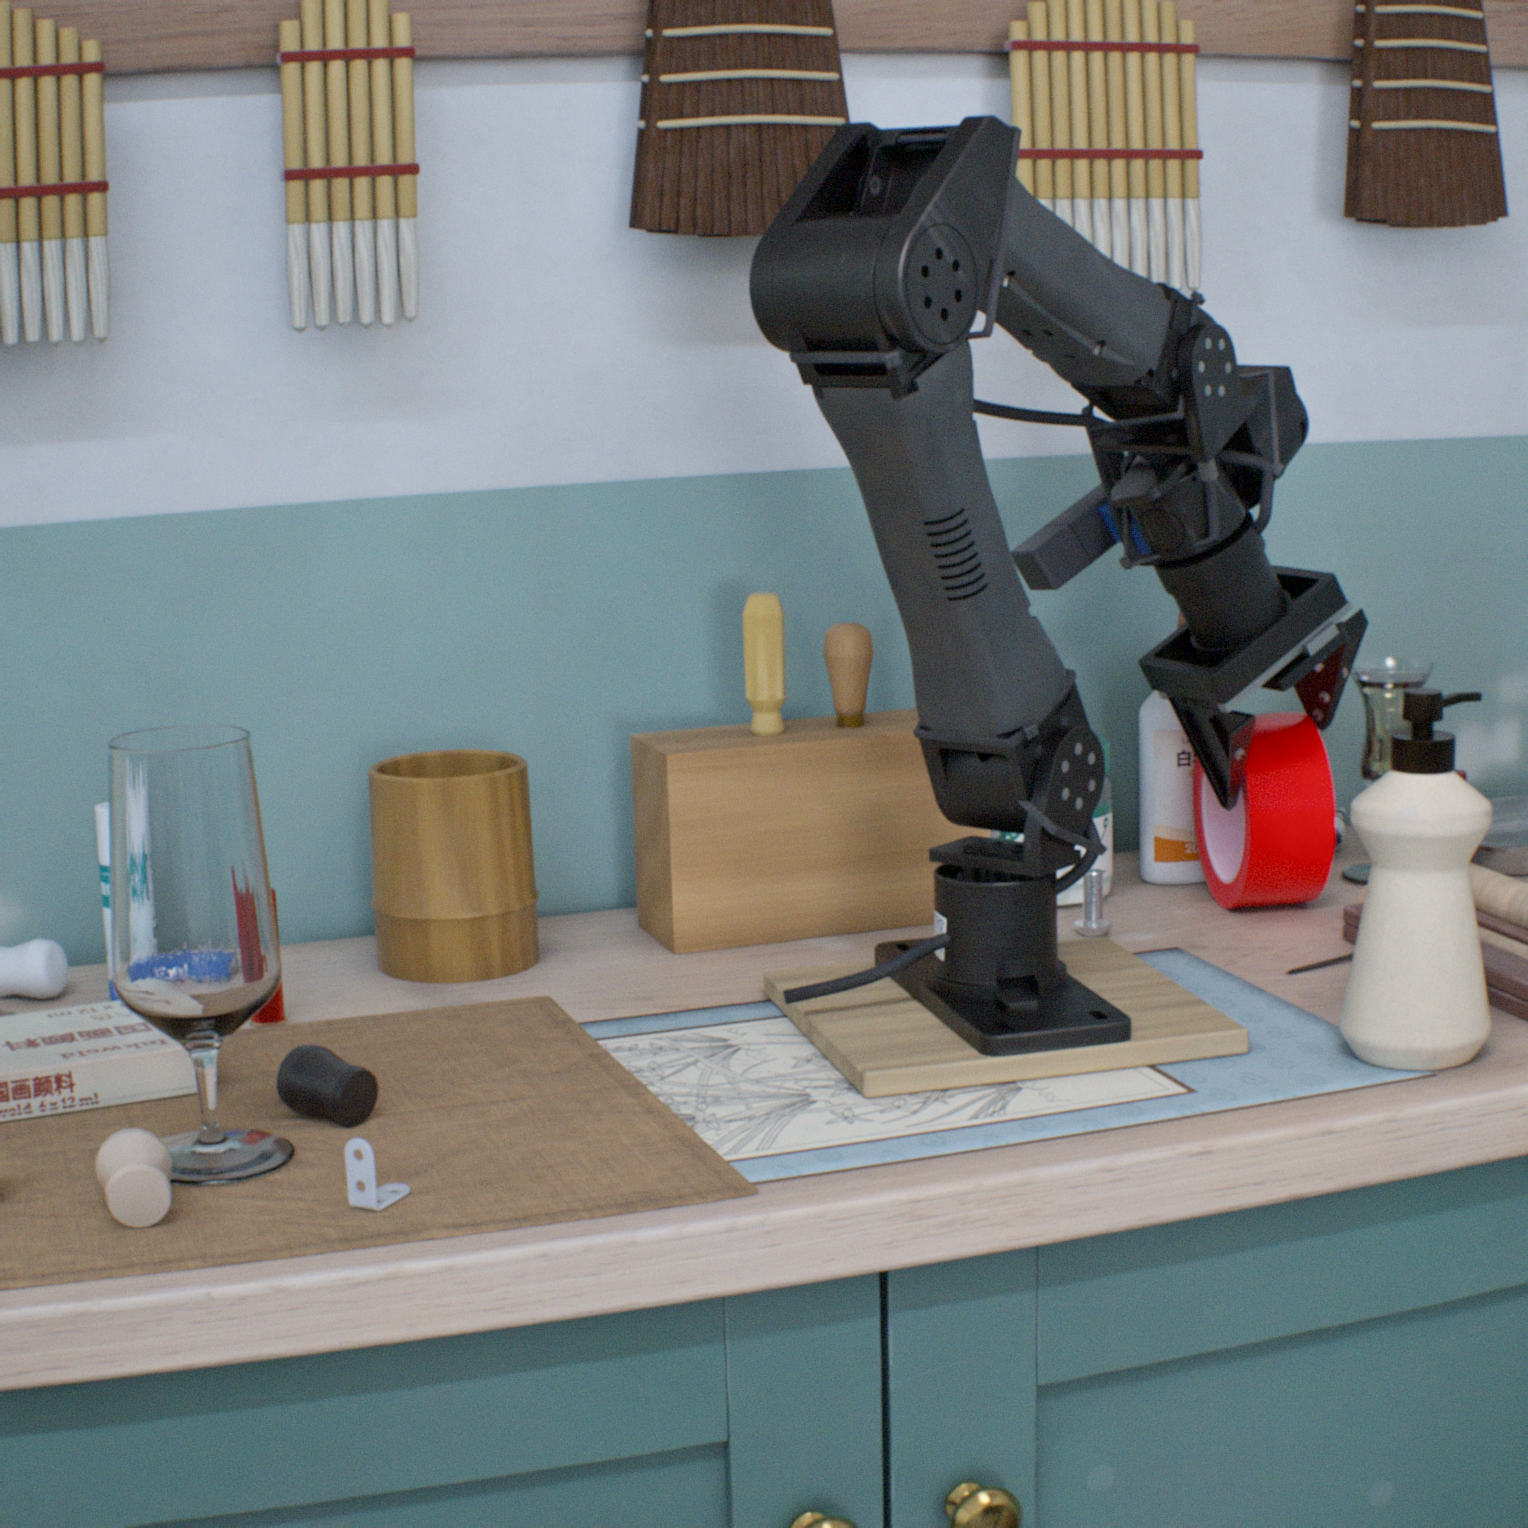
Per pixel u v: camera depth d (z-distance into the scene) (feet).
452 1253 3.542
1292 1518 4.153
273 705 5.152
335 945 5.159
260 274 5.011
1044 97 5.201
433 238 5.104
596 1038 4.501
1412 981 4.107
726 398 5.341
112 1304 3.396
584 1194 3.744
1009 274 4.225
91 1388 3.475
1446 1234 4.120
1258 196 5.634
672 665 5.392
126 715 5.065
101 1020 4.365
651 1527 3.796
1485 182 5.518
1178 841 5.379
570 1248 3.582
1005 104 5.421
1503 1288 4.178
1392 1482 4.206
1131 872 5.526
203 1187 3.798
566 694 5.333
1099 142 5.254
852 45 5.225
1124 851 5.778
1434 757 4.092
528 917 4.940
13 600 4.960
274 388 5.057
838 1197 3.711
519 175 5.135
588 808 5.386
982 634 4.231
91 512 4.985
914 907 5.153
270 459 5.077
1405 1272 4.107
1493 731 6.031
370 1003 4.751
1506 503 5.948
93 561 4.997
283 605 5.127
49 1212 3.700
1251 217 5.637
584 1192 3.752
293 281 4.814
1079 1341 3.936
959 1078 4.158
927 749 4.413
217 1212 3.697
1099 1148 3.866
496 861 4.859
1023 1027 4.209
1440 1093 4.027
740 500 5.380
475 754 5.063
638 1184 3.778
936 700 4.340
